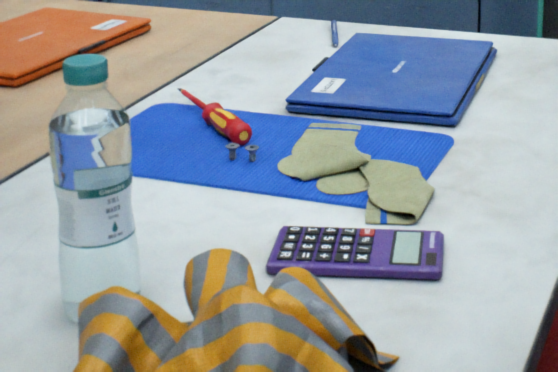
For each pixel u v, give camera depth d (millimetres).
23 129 1310
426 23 2894
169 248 1000
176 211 1078
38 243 1013
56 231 1037
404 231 1001
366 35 1626
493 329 857
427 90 1370
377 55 1523
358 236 992
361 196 1099
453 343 838
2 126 1321
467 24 2855
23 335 858
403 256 952
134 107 1384
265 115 1338
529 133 1278
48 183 1150
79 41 1610
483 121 1319
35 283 939
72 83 833
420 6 2889
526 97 1405
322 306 741
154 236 1024
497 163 1189
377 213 1059
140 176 1162
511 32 2819
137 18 1740
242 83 1475
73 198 841
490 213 1065
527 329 857
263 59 1584
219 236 1022
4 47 1583
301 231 1001
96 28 1681
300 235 996
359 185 1120
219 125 1258
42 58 1526
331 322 733
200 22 1795
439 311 885
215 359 705
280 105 1385
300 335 712
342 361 725
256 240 1013
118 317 738
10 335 858
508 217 1056
